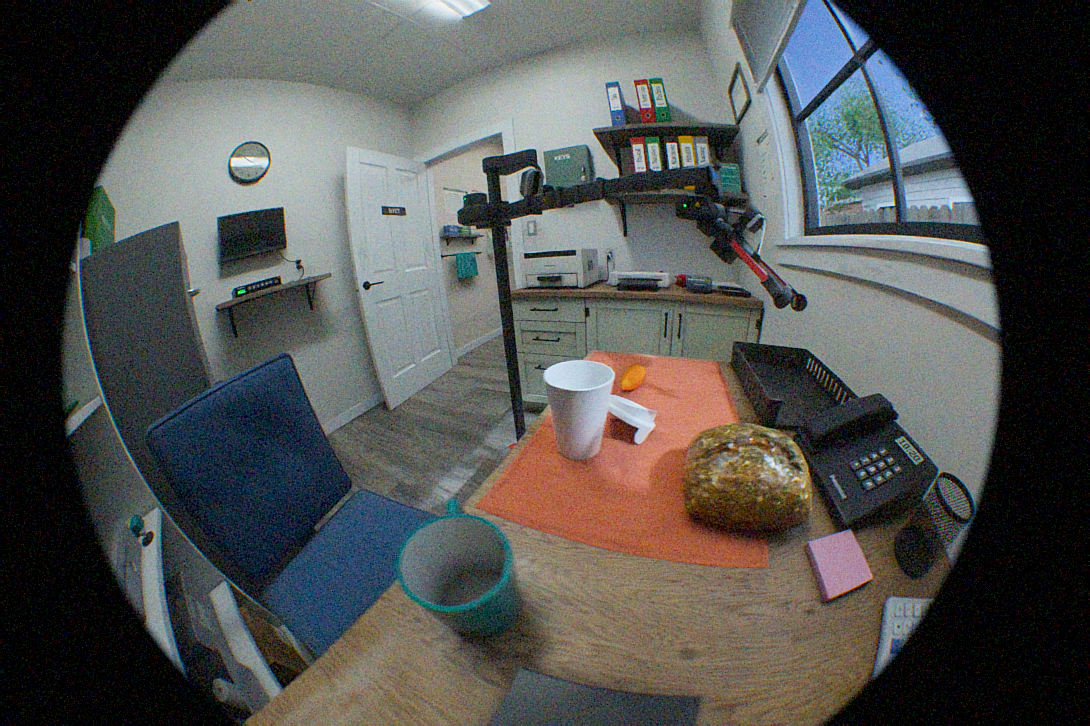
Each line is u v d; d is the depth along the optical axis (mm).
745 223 389
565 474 345
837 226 417
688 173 396
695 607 151
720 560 187
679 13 596
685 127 970
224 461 312
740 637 107
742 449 232
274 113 810
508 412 1894
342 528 515
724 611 137
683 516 251
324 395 1677
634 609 166
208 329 873
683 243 1475
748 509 190
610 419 452
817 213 546
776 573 147
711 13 431
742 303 1021
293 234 1294
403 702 84
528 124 1546
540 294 1459
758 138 696
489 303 3505
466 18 757
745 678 69
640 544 230
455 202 2677
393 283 1933
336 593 350
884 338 247
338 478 606
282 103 818
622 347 1401
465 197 825
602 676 113
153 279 211
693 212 444
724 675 81
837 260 389
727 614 133
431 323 2402
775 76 386
